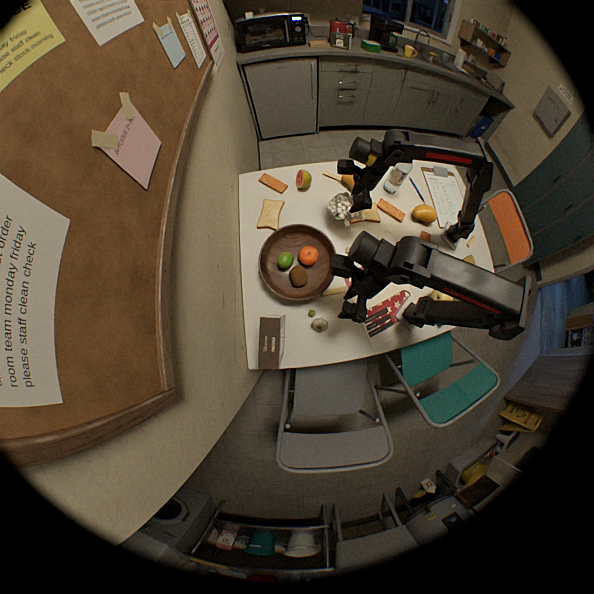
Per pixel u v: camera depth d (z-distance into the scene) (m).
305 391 0.739
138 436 0.110
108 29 0.077
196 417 0.229
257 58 0.972
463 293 0.190
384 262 0.307
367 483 0.618
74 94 0.082
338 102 1.393
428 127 1.503
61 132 0.082
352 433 0.476
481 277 0.175
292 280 0.589
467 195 0.358
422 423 0.777
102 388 0.095
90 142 0.119
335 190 0.713
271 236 0.615
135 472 0.070
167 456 0.127
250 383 0.555
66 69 0.059
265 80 1.177
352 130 1.746
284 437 0.497
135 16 0.104
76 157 0.105
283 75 1.141
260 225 0.693
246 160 1.048
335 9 0.808
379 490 0.532
